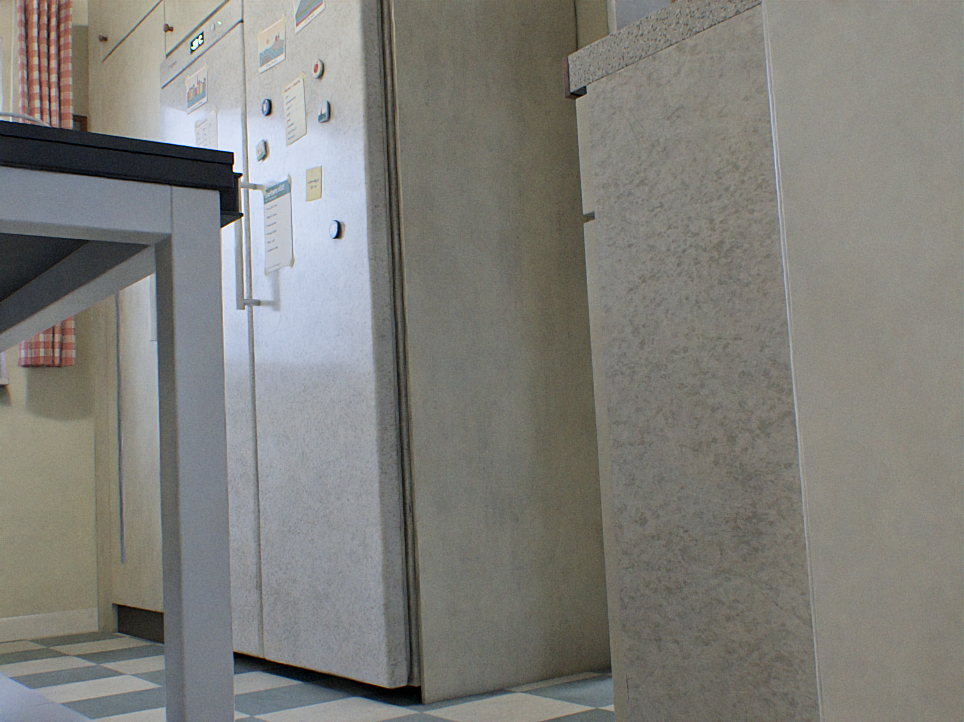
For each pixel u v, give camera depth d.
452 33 2.515
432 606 2.307
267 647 2.694
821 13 0.711
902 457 0.659
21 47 3.692
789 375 0.915
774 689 0.921
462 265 2.457
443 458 2.367
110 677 2.809
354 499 2.368
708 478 0.984
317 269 2.522
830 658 0.697
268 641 2.690
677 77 1.023
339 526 2.419
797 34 0.726
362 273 2.358
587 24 2.732
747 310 0.952
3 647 3.486
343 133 2.436
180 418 0.964
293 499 2.597
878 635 0.669
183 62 3.217
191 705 0.941
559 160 2.671
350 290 2.398
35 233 0.945
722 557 0.969
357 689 2.473
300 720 2.179
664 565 1.025
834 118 0.702
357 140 2.386
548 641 2.483
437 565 2.327
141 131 3.557
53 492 3.785
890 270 0.667
